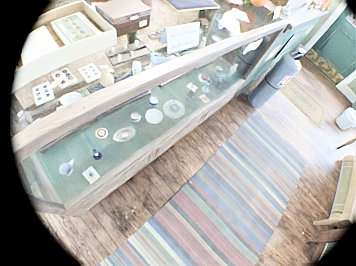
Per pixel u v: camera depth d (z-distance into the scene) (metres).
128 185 1.061
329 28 2.460
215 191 1.207
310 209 1.356
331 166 1.714
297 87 2.303
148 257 0.877
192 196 1.142
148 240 0.926
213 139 1.441
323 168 1.660
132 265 0.829
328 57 2.708
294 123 1.881
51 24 0.390
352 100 2.713
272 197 1.312
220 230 1.074
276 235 1.158
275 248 1.103
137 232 0.932
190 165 1.259
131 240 0.899
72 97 0.573
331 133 2.025
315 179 1.549
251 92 1.828
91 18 0.436
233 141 1.487
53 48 0.334
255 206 1.232
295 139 1.750
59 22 0.379
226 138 1.487
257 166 1.426
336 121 2.200
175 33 0.443
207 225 1.069
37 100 0.528
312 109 2.137
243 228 1.121
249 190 1.288
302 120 1.959
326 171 1.651
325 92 2.547
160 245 0.930
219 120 1.570
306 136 1.832
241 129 1.587
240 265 0.983
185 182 1.183
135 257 0.857
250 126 1.642
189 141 1.362
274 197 1.317
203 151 1.353
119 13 0.403
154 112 0.952
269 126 1.722
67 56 0.336
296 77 2.465
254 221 1.169
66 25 0.380
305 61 2.909
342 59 2.556
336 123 2.189
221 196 1.201
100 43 0.382
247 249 1.050
